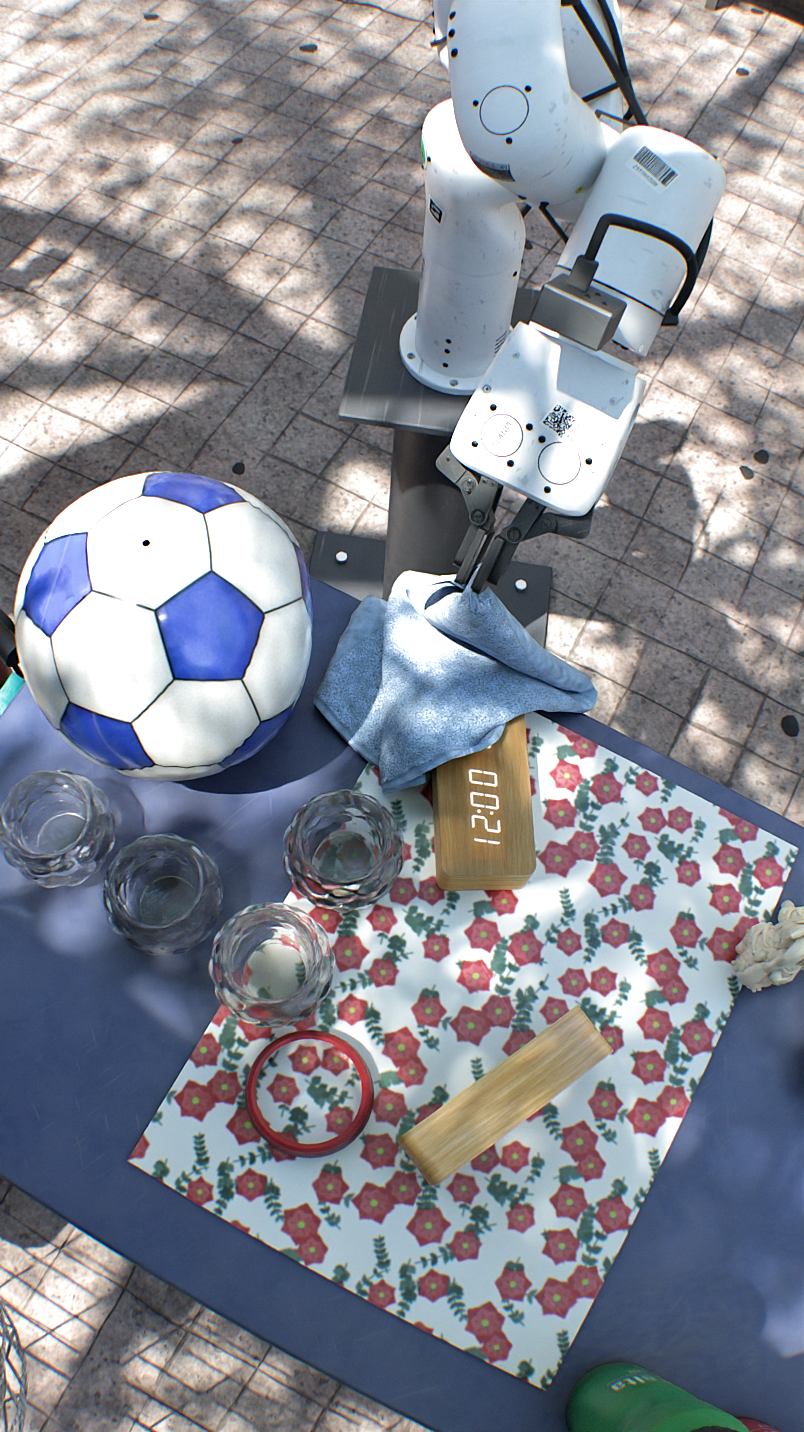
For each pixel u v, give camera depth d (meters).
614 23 0.825
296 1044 0.798
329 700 0.900
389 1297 0.726
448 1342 0.717
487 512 0.722
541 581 1.865
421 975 0.824
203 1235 0.740
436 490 1.291
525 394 0.686
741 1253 0.748
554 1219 0.753
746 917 0.852
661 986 0.827
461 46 0.615
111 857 0.853
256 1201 0.750
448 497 1.301
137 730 0.714
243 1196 0.751
